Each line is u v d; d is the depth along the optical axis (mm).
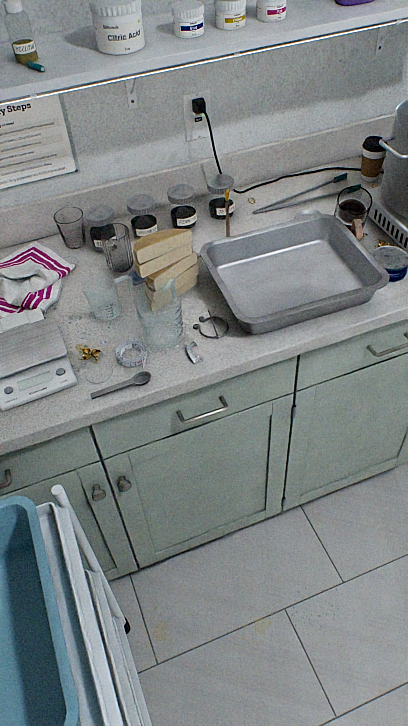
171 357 1162
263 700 1543
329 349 1274
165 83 1333
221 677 1585
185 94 1369
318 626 1661
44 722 848
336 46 1428
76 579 998
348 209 1359
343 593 1721
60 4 1145
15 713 857
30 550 1027
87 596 978
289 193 1543
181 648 1640
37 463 1167
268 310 1234
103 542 1513
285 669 1591
